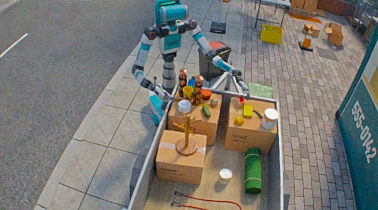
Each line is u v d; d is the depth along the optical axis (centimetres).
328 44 499.7
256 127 192.9
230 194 179.3
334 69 419.0
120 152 248.4
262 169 198.5
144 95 318.7
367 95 241.0
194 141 179.9
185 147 175.1
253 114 203.4
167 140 180.8
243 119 198.2
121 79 339.7
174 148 175.9
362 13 558.1
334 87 374.5
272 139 196.0
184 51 408.5
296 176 243.9
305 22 582.1
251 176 179.2
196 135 187.1
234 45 439.5
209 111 201.9
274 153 189.3
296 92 352.8
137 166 188.9
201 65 345.2
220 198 176.2
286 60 419.6
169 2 198.8
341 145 280.3
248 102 214.4
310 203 219.2
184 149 173.7
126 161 241.1
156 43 422.4
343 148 276.5
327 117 317.5
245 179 183.0
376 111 217.3
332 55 460.5
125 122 280.6
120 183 221.1
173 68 238.5
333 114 323.5
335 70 416.9
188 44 427.6
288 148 272.3
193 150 173.7
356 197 218.5
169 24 203.1
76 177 217.6
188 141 172.2
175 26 204.0
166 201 170.2
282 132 290.7
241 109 206.9
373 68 232.4
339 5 674.9
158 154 171.0
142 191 154.8
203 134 203.7
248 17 552.1
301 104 333.1
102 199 205.3
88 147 247.3
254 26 515.3
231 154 208.2
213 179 188.4
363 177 217.1
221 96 217.6
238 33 479.5
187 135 166.9
